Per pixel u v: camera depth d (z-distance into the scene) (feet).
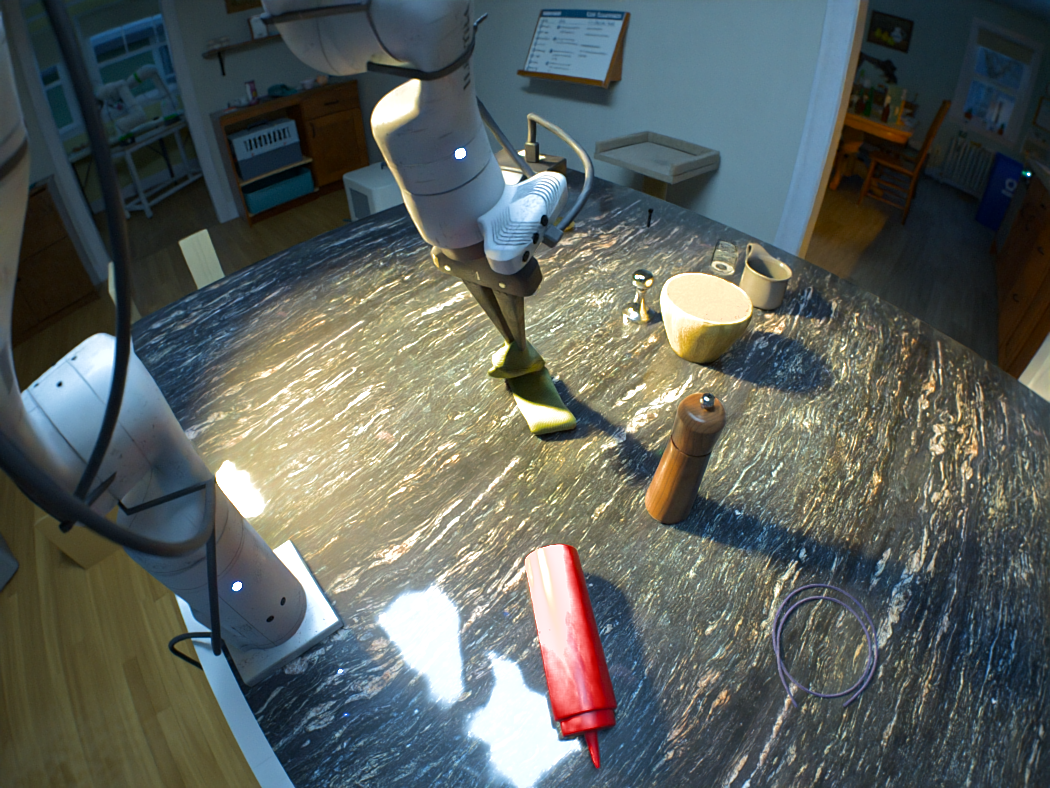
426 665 1.327
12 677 2.595
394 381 2.280
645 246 3.272
